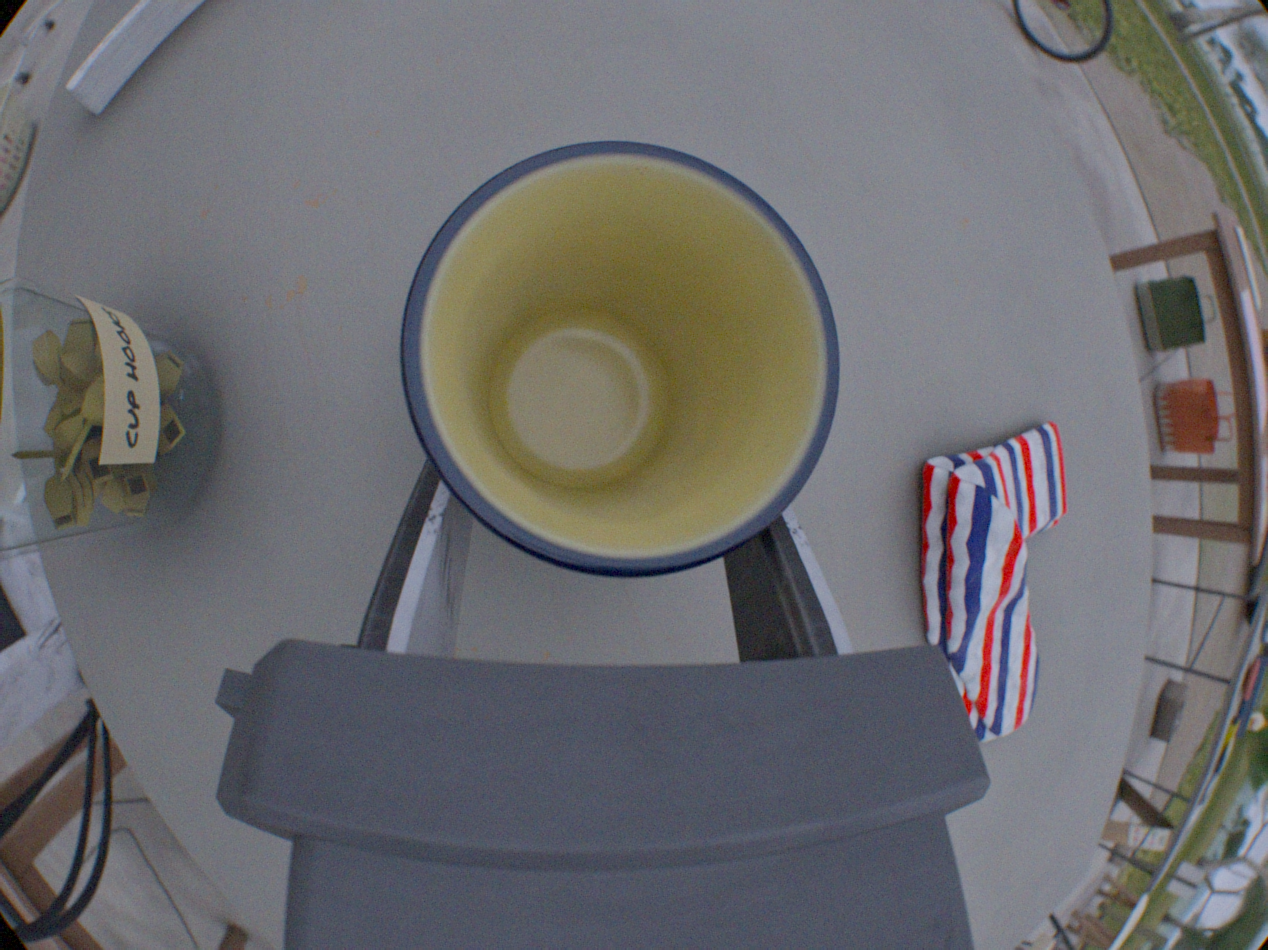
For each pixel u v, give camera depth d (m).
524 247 0.102
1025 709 0.244
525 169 0.079
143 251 0.133
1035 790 0.282
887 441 0.218
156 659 0.141
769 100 0.199
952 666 0.227
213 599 0.151
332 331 0.161
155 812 0.686
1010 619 0.230
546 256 0.115
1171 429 1.503
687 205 0.097
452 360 0.092
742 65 0.195
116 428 0.086
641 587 0.192
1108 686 0.304
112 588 0.135
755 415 0.113
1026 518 0.231
